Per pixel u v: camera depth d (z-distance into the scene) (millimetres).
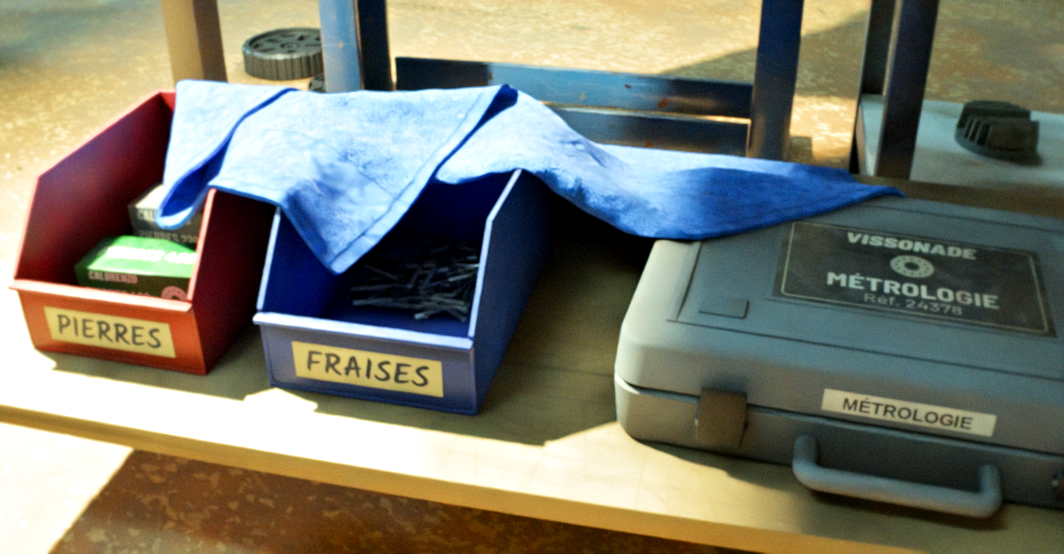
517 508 658
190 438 698
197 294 729
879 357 626
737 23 2115
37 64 1979
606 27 2091
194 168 825
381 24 1449
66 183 799
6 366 768
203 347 746
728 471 663
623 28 2086
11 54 2040
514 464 672
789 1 1197
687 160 1046
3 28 2198
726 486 651
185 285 772
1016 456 607
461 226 907
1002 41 2043
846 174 1019
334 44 1363
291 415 716
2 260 1320
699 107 1420
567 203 981
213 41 1119
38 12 2291
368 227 759
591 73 1433
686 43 2005
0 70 1959
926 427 615
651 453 679
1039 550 597
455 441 692
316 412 719
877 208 792
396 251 866
